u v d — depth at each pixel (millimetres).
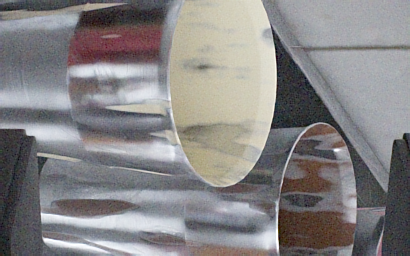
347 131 863
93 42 550
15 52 578
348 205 703
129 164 569
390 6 727
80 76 551
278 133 651
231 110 614
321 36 782
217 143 606
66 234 707
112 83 540
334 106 841
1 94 583
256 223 623
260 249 624
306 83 811
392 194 235
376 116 860
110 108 544
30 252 228
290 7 760
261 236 622
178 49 627
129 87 535
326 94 829
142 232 669
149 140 541
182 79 630
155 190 664
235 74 616
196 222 646
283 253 711
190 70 627
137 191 671
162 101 524
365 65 799
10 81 578
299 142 692
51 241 719
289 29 777
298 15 766
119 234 680
